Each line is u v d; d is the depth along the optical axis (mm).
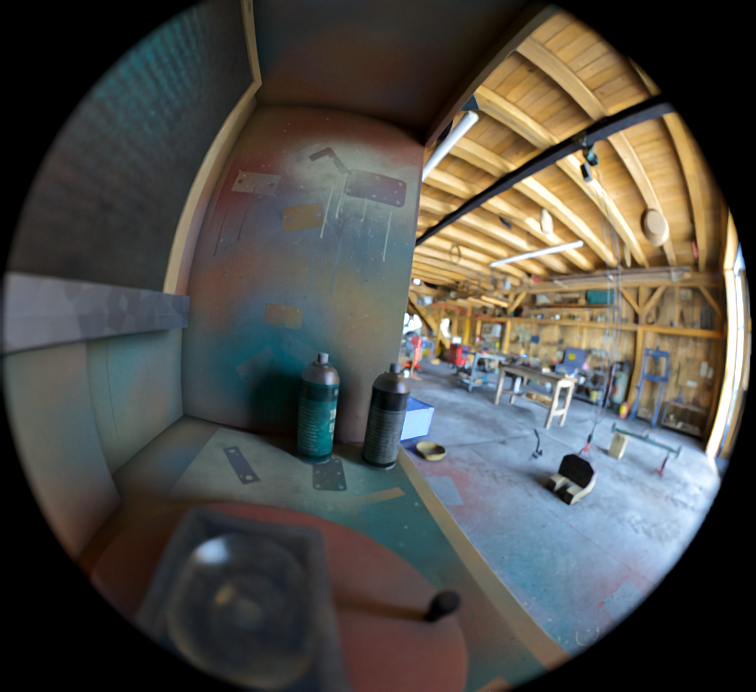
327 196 403
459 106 281
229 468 272
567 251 3829
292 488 275
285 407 419
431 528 228
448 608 72
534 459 1831
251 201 369
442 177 3017
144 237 168
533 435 2464
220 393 387
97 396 130
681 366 1705
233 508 171
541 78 778
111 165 69
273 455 346
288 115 357
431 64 217
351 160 404
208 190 326
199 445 296
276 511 190
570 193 2319
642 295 2904
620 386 3250
